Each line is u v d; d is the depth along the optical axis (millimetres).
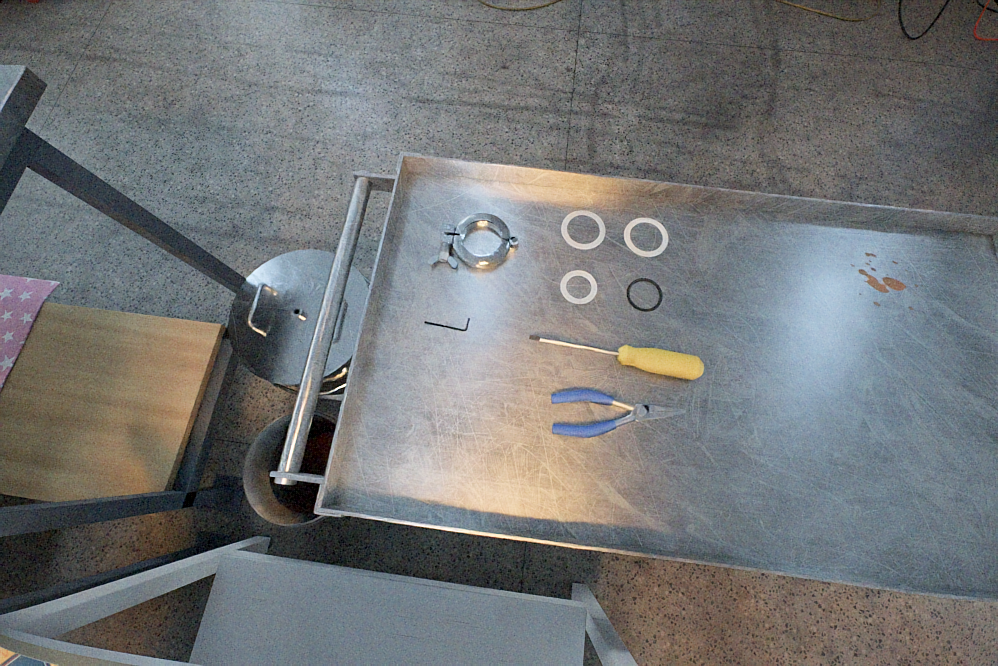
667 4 1784
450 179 604
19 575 1159
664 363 495
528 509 476
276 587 942
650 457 492
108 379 1094
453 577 1154
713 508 475
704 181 1525
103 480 1021
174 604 1137
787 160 1550
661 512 474
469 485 484
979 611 1121
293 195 1513
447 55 1705
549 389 516
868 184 1518
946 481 482
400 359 528
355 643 910
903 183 1519
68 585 798
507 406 510
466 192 598
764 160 1551
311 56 1706
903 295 550
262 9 1782
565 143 1575
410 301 550
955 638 1104
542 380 519
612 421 493
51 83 1668
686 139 1579
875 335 534
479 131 1592
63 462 1033
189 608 1134
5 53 1720
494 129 1595
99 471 1027
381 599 935
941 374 519
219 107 1631
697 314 543
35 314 1142
